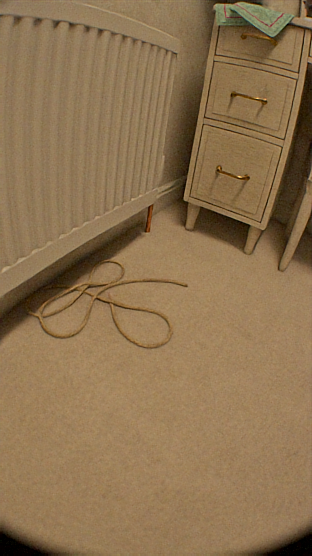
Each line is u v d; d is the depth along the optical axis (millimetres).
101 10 304
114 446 359
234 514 269
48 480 288
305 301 714
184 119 944
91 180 506
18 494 253
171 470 335
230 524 254
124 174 594
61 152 414
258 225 791
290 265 862
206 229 980
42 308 561
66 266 681
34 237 440
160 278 721
